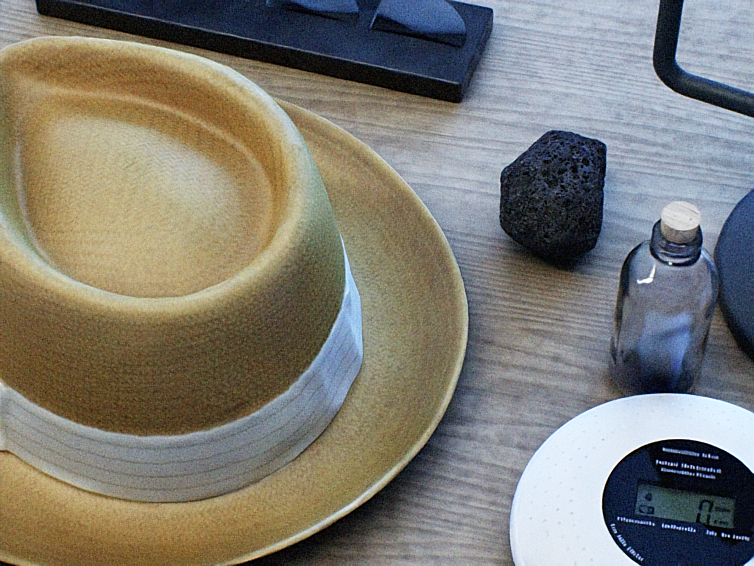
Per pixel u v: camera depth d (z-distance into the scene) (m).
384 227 0.795
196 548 0.688
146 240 0.662
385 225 0.796
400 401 0.732
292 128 0.692
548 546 0.658
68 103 0.723
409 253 0.783
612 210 0.808
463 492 0.709
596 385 0.743
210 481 0.697
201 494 0.700
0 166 0.688
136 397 0.661
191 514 0.700
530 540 0.665
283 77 0.869
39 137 0.711
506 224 0.772
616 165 0.826
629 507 0.660
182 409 0.667
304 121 0.827
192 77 0.706
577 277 0.782
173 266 0.660
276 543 0.669
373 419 0.729
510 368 0.749
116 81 0.722
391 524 0.699
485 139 0.839
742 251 0.772
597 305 0.771
